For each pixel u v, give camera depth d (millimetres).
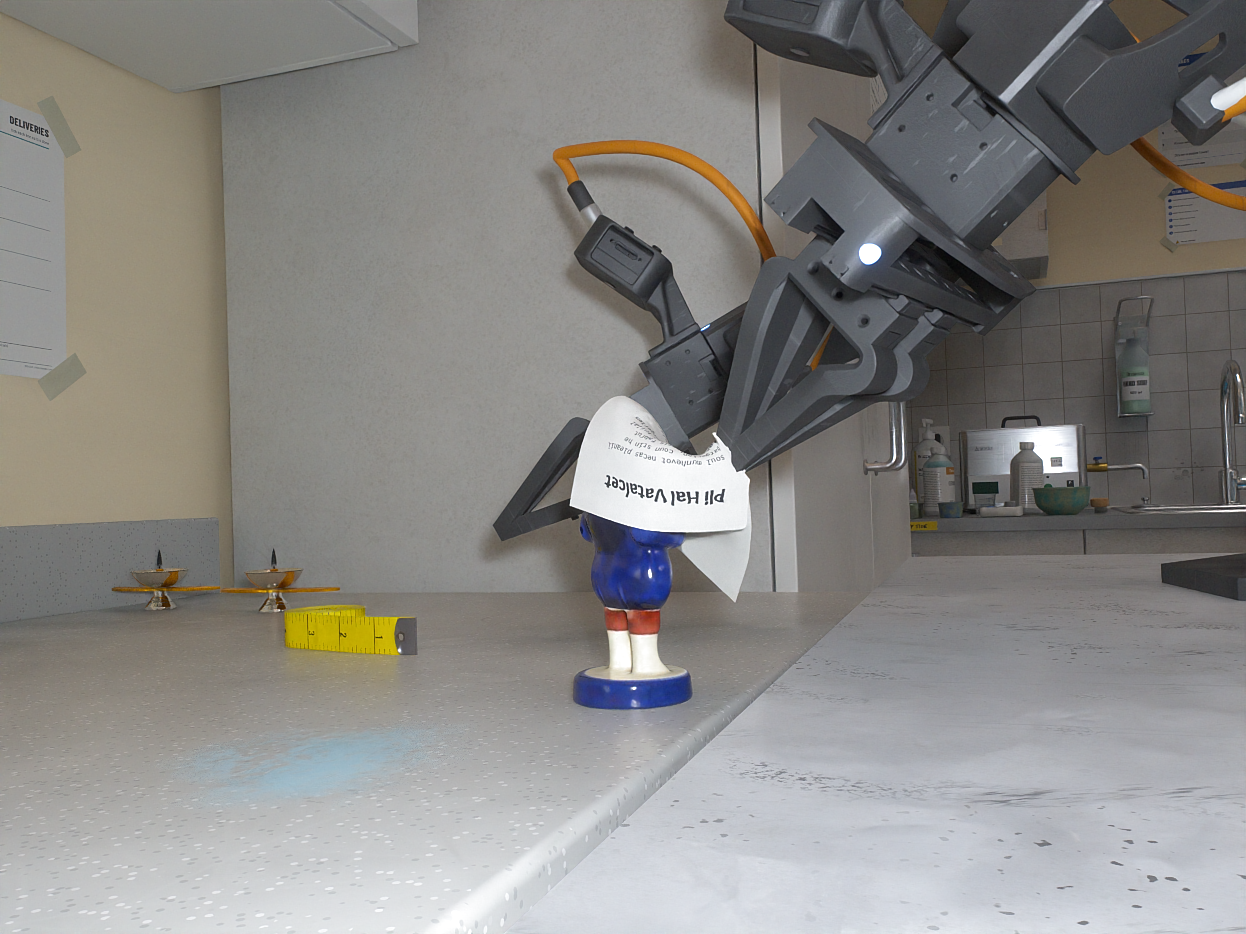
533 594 873
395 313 964
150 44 894
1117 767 189
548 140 914
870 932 122
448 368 945
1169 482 2850
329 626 575
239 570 1020
